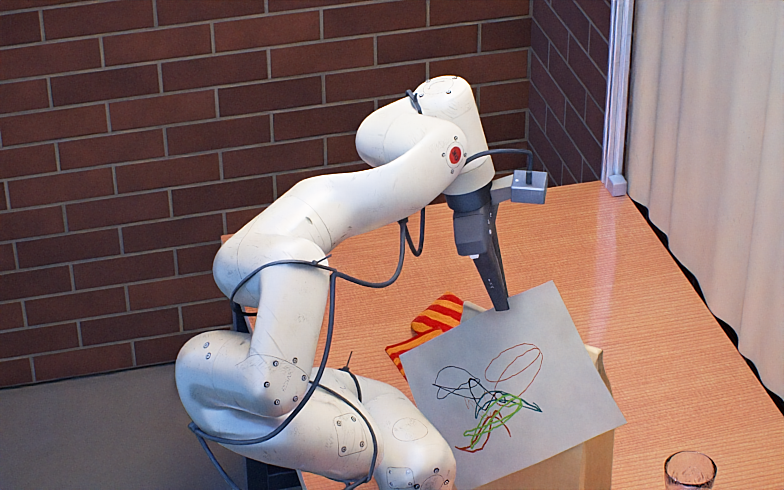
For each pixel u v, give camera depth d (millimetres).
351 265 3030
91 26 3544
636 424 2667
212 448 3787
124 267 3863
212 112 3716
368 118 2150
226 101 3710
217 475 3714
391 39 3730
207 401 2011
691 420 2673
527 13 3778
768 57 2583
